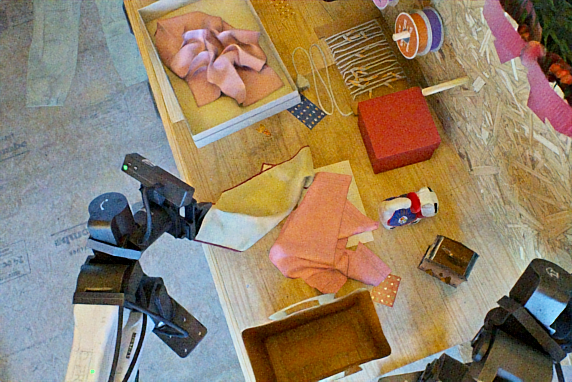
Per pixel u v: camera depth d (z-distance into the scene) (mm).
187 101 1127
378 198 1020
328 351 933
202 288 1899
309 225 1002
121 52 2267
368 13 1147
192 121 1109
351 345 933
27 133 2182
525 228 867
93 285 728
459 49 856
